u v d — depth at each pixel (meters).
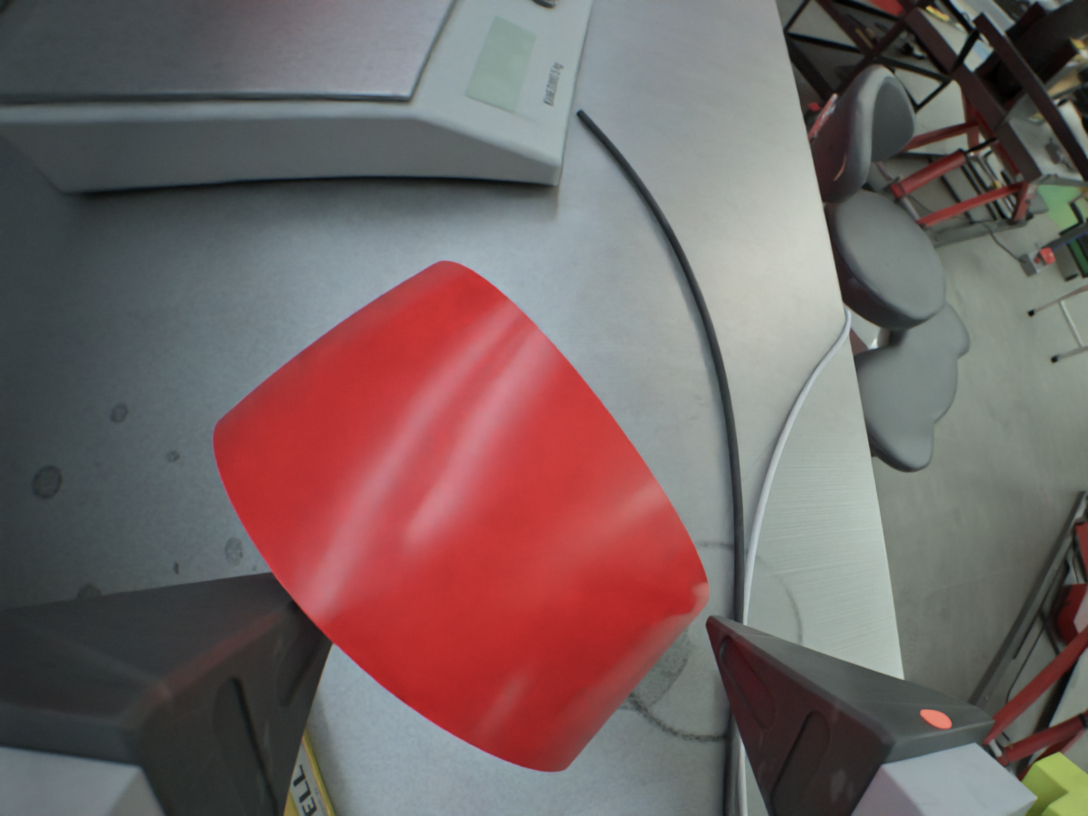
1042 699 2.112
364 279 0.107
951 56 0.997
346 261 0.102
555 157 0.134
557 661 0.064
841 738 0.062
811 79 1.397
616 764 0.154
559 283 0.155
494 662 0.055
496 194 0.136
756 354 0.208
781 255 0.223
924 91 2.327
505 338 0.054
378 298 0.053
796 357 0.222
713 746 0.178
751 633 0.095
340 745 0.097
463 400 0.050
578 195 0.159
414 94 0.083
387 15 0.066
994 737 1.656
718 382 0.193
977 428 1.972
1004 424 2.120
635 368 0.173
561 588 0.062
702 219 0.196
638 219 0.176
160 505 0.063
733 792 0.175
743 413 0.201
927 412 1.134
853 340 1.118
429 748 0.116
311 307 0.095
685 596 0.088
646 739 0.162
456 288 0.053
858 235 0.815
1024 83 0.875
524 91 0.117
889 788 0.054
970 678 1.775
